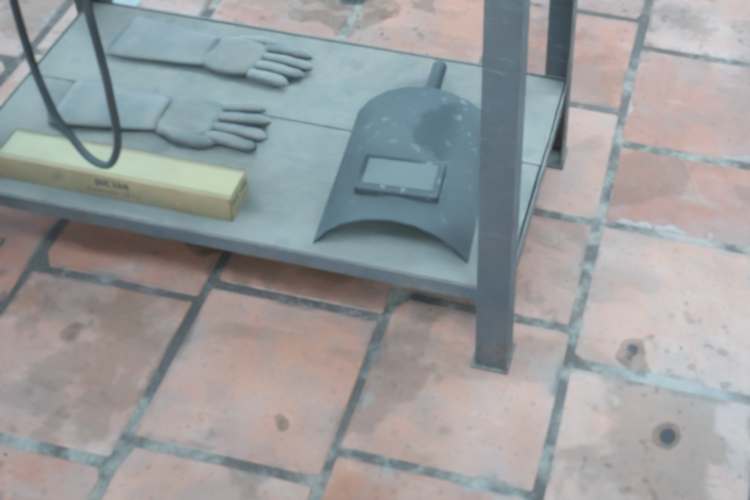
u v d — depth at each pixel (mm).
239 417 1707
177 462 1652
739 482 1645
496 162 1535
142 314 1843
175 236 1773
